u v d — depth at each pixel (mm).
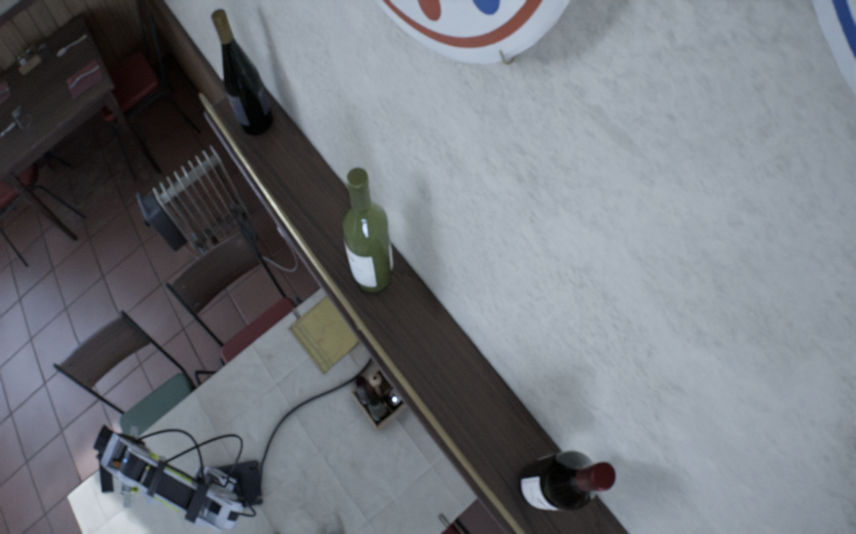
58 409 2159
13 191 2184
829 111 169
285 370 1505
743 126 216
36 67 2158
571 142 348
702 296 311
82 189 2714
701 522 477
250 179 994
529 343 638
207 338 2325
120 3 2502
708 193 261
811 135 183
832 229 195
